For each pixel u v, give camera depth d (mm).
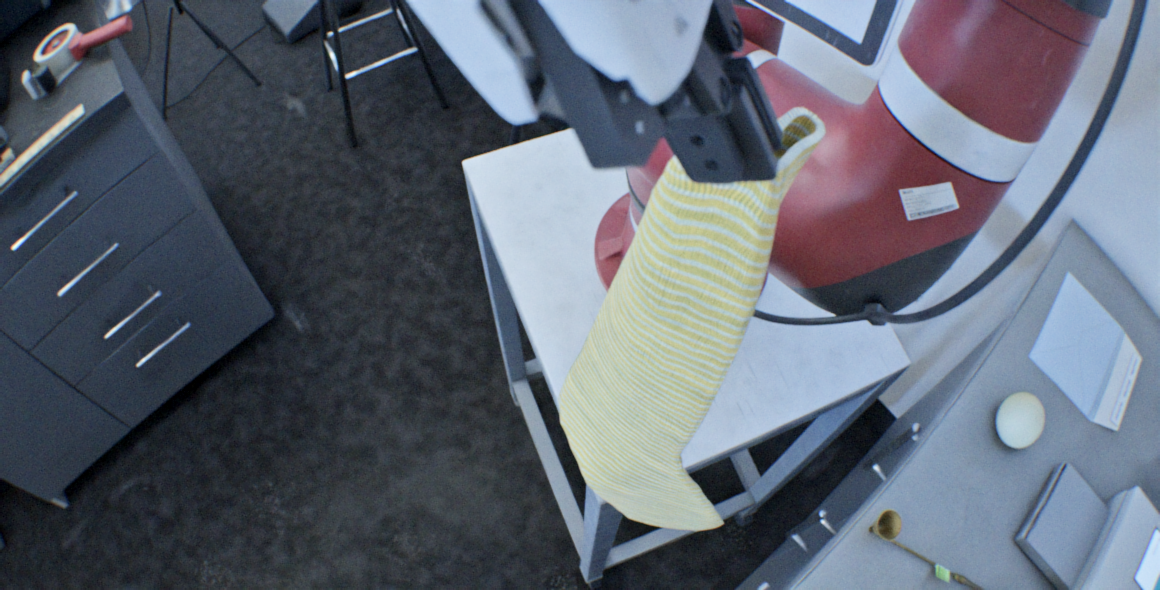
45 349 1122
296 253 1862
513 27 137
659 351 345
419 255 1853
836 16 397
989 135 301
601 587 1453
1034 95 273
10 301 976
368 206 1933
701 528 633
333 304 1784
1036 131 294
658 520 624
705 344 322
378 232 1890
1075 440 655
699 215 253
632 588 1451
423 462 1588
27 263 966
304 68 2238
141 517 1492
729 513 1325
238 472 1564
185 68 2296
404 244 1870
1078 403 674
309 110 2131
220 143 2081
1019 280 982
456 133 2059
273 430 1618
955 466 650
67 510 1482
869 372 739
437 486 1561
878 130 357
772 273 466
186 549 1462
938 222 354
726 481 1563
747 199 238
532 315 774
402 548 1491
